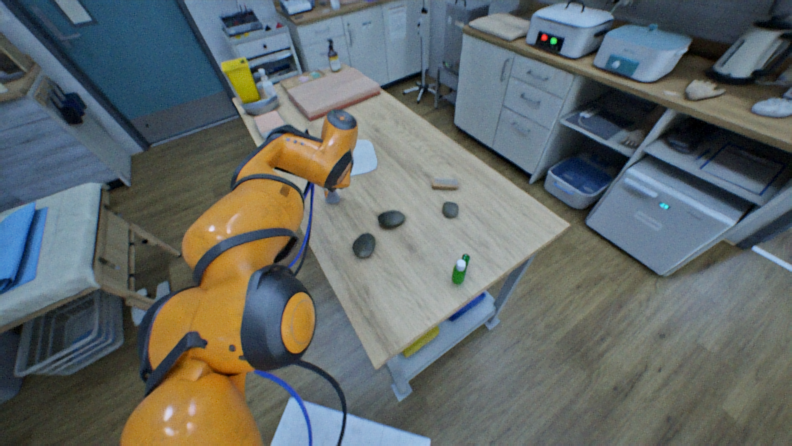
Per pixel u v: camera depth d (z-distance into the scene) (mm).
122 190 2480
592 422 1233
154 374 293
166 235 2105
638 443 1179
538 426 1237
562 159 2226
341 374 1422
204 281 332
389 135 1200
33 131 1957
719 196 1341
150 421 248
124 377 1483
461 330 1311
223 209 347
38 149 2028
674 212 1401
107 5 2194
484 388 1342
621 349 1409
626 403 1268
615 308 1540
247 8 2549
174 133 2978
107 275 1277
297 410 732
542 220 856
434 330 1238
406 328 677
